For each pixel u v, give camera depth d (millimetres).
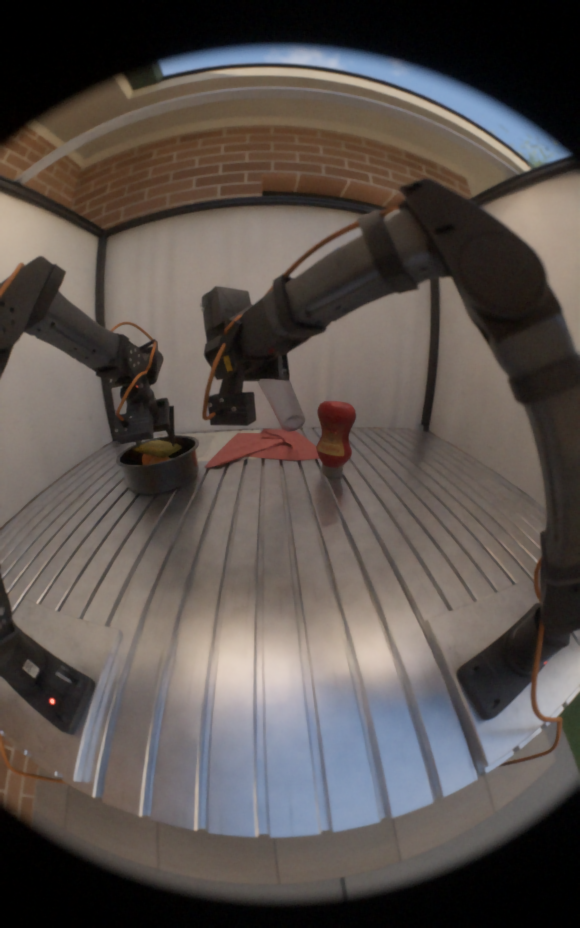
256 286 723
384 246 115
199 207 509
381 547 376
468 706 113
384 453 725
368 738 126
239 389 344
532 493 446
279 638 232
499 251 60
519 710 80
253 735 132
